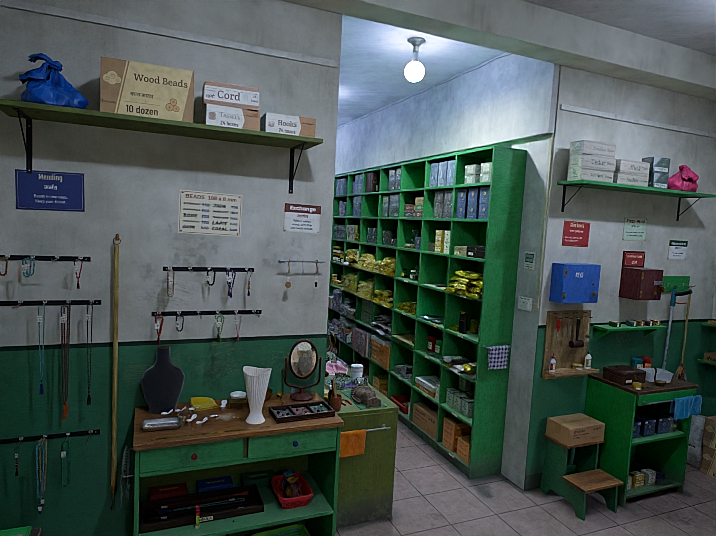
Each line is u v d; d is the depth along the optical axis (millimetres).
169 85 2080
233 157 2473
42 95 1934
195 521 2244
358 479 2948
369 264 5198
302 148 2415
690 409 3382
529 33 2853
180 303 2444
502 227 3471
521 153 3471
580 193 3391
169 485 2469
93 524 2390
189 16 2332
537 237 3387
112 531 2427
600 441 3358
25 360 2211
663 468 3665
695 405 3384
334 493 2399
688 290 3659
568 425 3293
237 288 2546
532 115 3380
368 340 5195
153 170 2337
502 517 3126
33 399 2238
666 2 2749
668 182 3587
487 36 2802
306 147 2517
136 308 2368
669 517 3229
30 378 2226
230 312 2540
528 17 2839
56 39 2137
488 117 3817
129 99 2029
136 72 2029
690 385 3440
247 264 2554
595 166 3196
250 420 2281
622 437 3326
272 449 2255
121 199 2297
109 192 2275
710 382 4084
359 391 3064
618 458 3352
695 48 3380
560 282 3285
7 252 2145
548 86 3249
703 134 3800
